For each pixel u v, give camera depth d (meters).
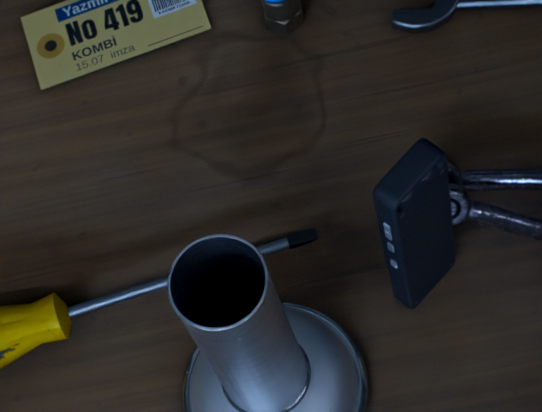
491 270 0.671
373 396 0.657
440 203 0.599
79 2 0.769
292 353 0.593
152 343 0.687
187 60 0.745
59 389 0.686
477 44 0.719
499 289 0.667
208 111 0.731
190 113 0.733
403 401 0.654
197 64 0.743
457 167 0.671
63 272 0.710
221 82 0.737
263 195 0.707
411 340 0.665
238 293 0.594
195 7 0.754
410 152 0.566
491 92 0.707
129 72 0.749
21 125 0.748
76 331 0.696
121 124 0.737
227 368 0.570
